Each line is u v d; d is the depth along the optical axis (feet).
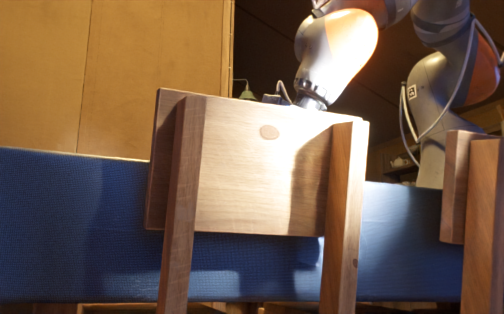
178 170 2.136
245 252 2.702
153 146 2.314
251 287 2.673
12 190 2.369
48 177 2.425
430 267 3.146
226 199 2.435
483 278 2.768
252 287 2.675
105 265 2.435
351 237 2.445
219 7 9.175
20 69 7.578
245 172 2.475
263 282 2.704
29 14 7.852
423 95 4.259
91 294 2.398
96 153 7.743
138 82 8.267
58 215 2.417
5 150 2.377
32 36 7.779
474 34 3.943
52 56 7.823
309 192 2.606
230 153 2.447
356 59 2.995
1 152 2.369
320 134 2.637
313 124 2.622
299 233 2.580
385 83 15.047
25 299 2.341
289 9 13.716
